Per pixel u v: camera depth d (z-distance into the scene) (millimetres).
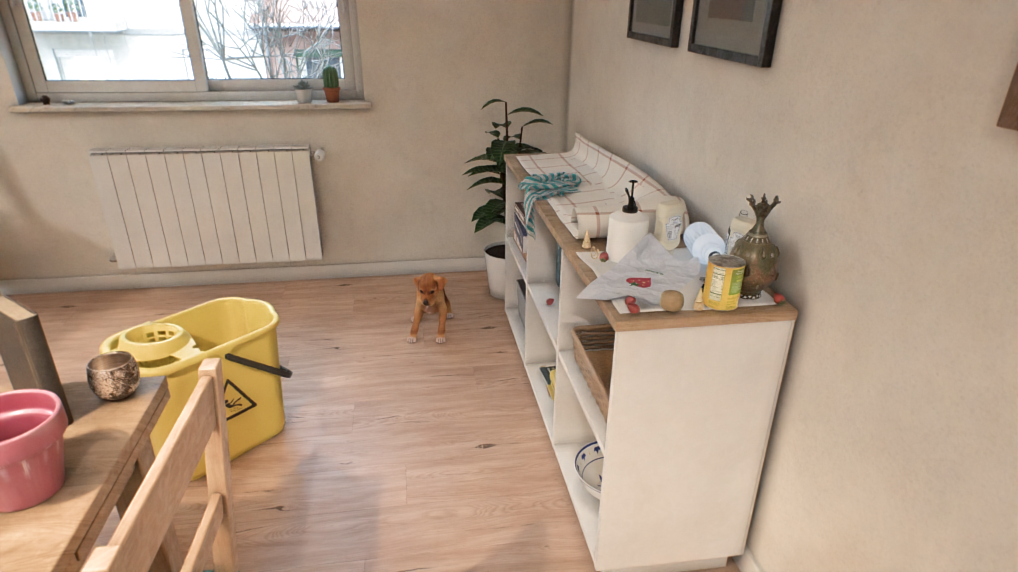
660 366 1444
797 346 1467
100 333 2953
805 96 1388
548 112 3318
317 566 1779
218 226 3207
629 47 2402
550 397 2370
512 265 2932
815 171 1368
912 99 1105
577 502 1890
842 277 1303
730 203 1727
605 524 1625
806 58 1378
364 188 3348
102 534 1884
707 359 1454
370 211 3404
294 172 3220
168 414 1945
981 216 988
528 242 2357
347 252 3481
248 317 2299
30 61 2982
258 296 3308
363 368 2692
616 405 1472
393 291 3370
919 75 1088
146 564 753
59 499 940
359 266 3512
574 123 3211
